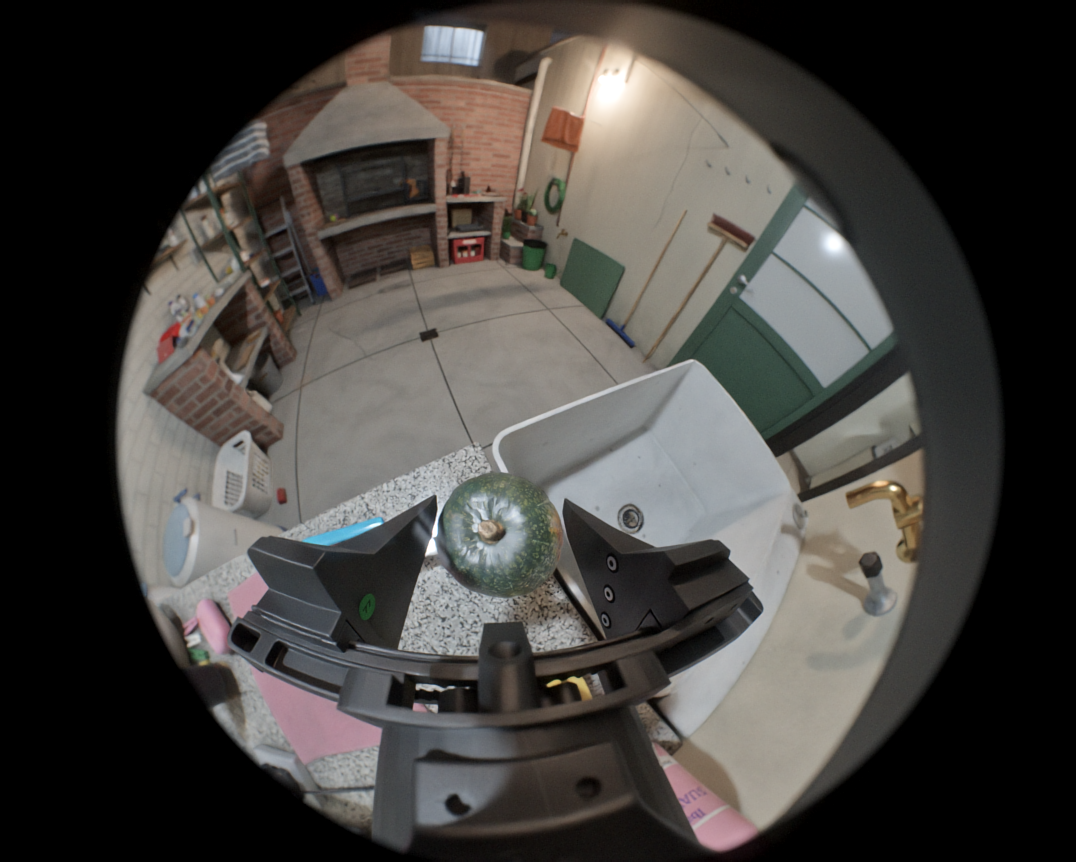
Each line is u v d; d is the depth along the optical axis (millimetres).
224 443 500
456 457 273
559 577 285
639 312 1787
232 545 280
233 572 92
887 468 211
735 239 830
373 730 79
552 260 2362
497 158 1537
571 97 766
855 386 617
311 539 157
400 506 227
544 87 759
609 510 606
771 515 382
